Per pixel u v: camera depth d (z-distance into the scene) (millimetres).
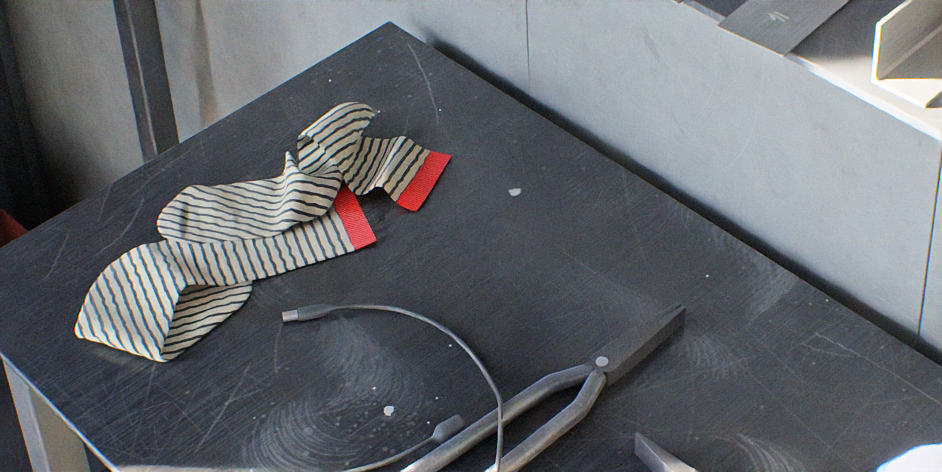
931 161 1304
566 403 1350
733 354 1379
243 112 1652
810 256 1455
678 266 1458
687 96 1487
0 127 2599
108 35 2355
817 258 1449
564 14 1569
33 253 1519
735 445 1309
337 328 1427
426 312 1435
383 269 1477
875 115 1328
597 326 1411
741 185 1483
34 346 1432
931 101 1022
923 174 1316
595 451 1312
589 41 1558
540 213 1519
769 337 1391
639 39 1503
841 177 1386
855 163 1367
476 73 1717
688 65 1469
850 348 1376
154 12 2087
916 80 1034
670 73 1491
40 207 2801
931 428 1310
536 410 1347
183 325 1437
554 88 1629
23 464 2359
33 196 2695
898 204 1350
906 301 1390
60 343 1433
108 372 1405
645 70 1515
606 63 1553
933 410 1323
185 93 2248
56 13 2459
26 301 1473
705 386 1355
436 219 1521
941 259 1340
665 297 1432
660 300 1429
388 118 1632
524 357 1390
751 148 1453
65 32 2464
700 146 1503
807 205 1430
